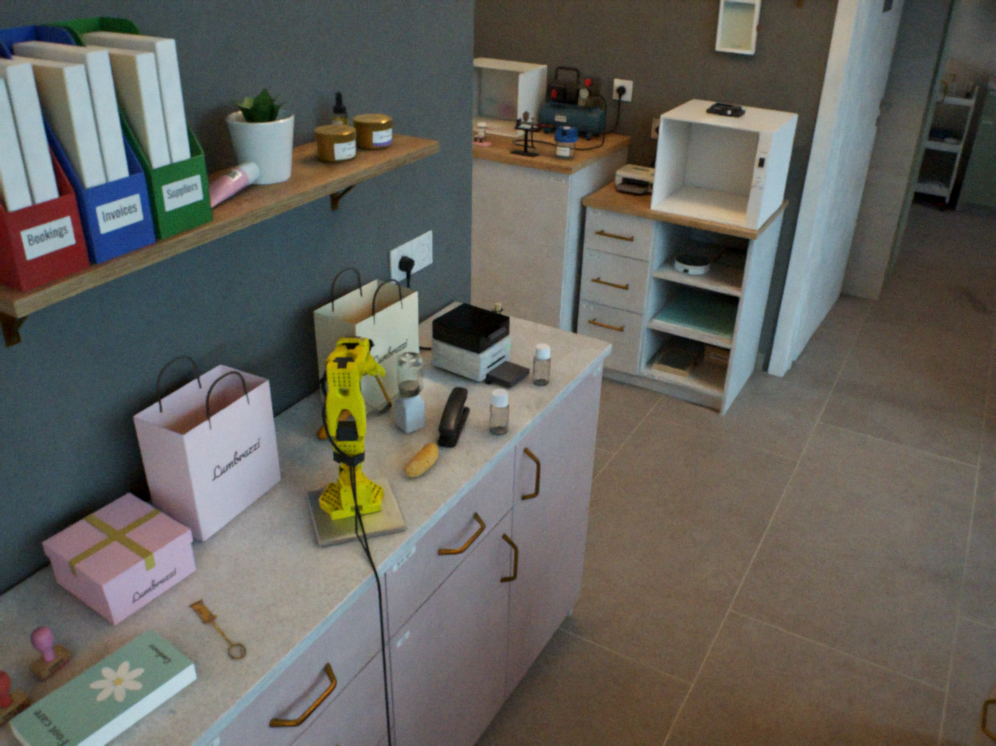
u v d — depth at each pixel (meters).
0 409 1.205
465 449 1.651
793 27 3.193
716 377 3.583
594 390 2.080
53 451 1.303
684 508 2.959
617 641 2.415
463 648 1.787
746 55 3.323
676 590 2.602
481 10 3.810
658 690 2.264
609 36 3.567
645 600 2.561
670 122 3.213
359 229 1.836
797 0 3.143
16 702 1.077
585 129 3.601
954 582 2.649
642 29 3.486
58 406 1.291
